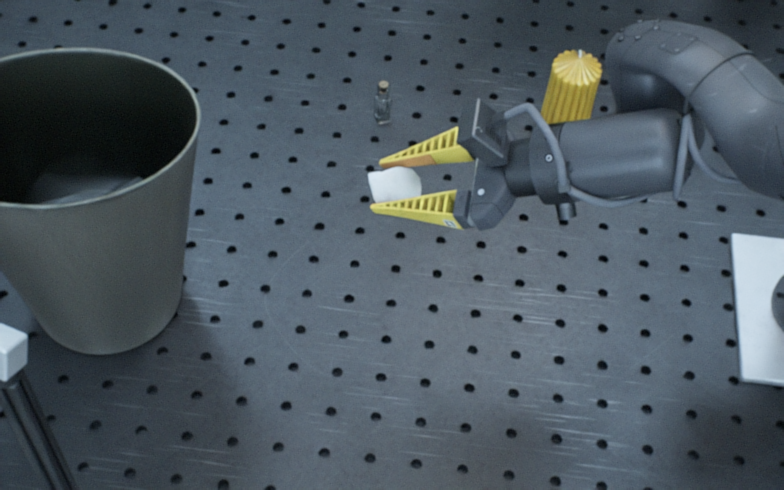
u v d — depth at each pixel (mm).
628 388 1274
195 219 1384
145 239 1114
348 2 1618
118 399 1238
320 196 1413
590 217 1412
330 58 1552
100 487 1179
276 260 1354
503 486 1199
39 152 1221
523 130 1491
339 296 1328
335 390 1256
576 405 1258
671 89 1016
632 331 1318
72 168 1247
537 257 1373
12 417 883
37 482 1179
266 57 1548
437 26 1597
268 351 1281
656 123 974
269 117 1485
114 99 1180
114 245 1094
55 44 1545
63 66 1144
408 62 1554
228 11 1597
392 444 1221
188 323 1298
